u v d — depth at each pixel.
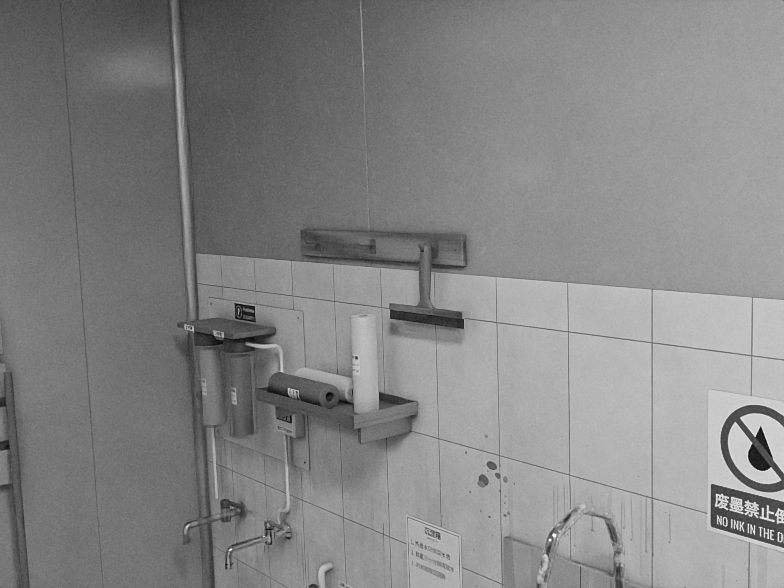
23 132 2.763
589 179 1.846
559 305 1.935
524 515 2.073
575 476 1.949
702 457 1.712
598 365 1.873
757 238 1.588
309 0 2.490
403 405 2.283
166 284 3.085
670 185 1.707
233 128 2.852
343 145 2.441
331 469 2.632
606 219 1.824
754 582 1.657
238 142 2.838
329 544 2.678
